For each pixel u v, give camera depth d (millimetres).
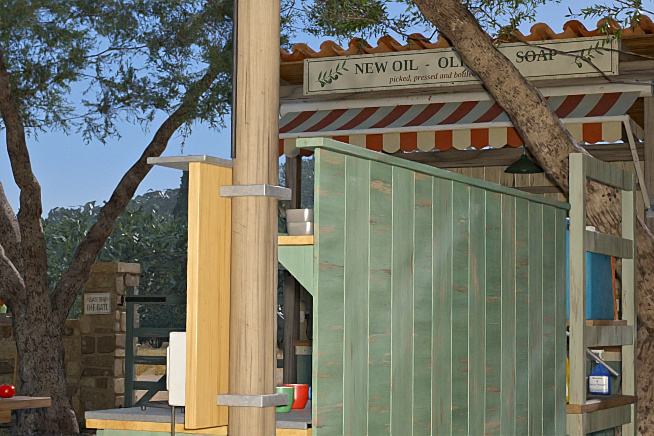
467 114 9371
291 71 10365
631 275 5266
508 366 3974
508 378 3972
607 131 8687
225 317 2775
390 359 3242
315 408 2904
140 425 3062
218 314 2752
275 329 2763
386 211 3239
